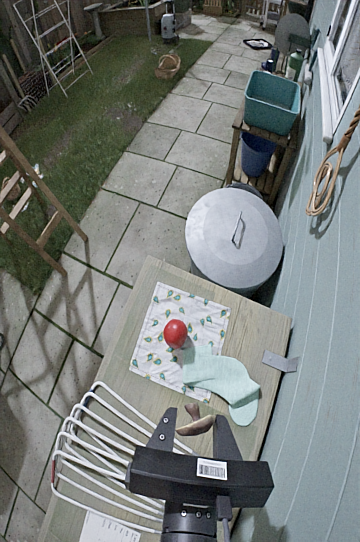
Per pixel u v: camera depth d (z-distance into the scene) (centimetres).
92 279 152.4
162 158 193.3
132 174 187.3
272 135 123.6
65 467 44.1
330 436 25.7
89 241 163.9
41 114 237.8
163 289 60.7
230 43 305.3
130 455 45.9
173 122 213.7
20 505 94.5
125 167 191.1
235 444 23.6
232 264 88.6
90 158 195.1
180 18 329.0
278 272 96.9
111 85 254.3
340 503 17.6
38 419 117.5
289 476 31.2
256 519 33.9
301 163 104.5
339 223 45.2
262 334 55.6
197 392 51.1
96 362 131.8
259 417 48.3
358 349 26.8
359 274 32.1
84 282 151.7
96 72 275.6
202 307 58.6
